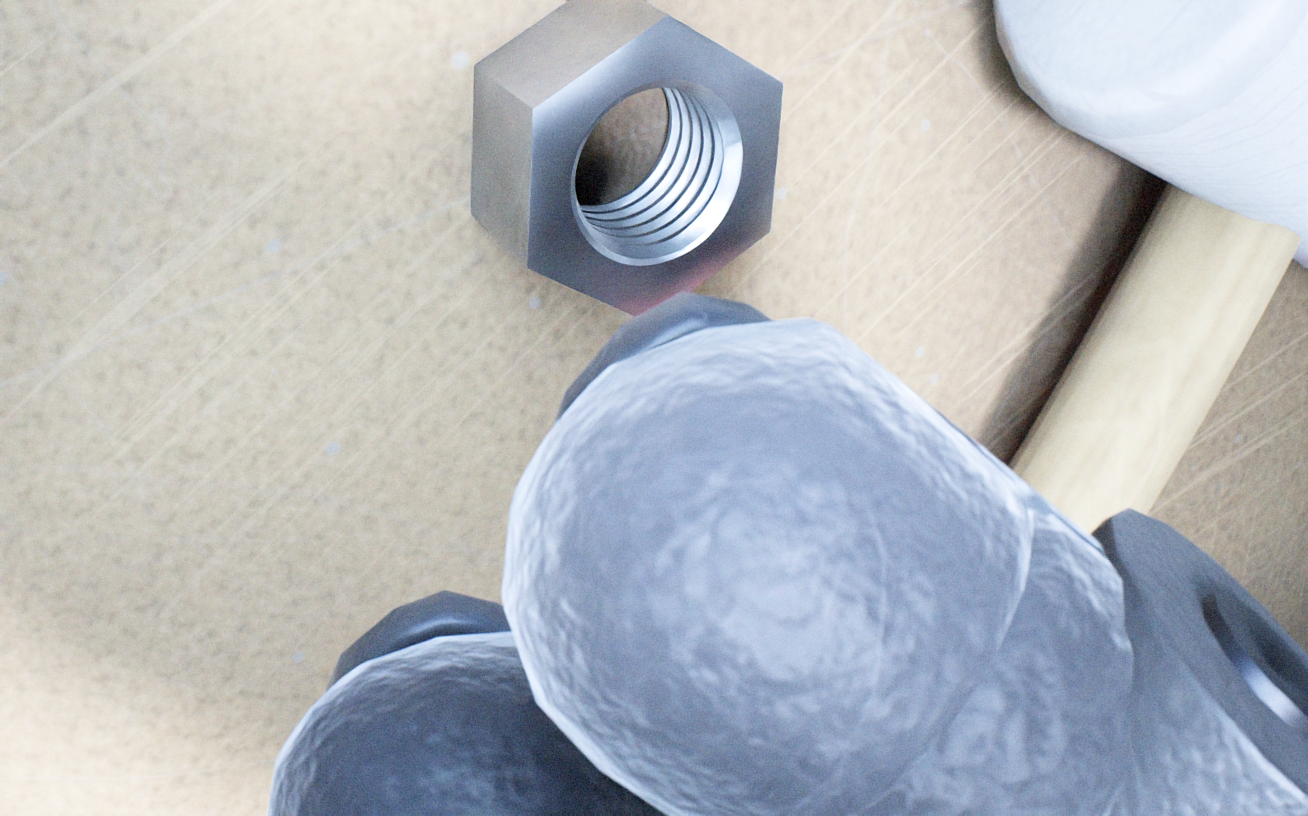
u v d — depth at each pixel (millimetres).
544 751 54
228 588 192
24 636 187
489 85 175
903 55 196
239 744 201
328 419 189
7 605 185
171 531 188
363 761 55
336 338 185
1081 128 170
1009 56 183
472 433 195
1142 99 159
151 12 167
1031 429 203
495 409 195
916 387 214
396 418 191
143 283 176
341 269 183
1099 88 164
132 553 187
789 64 191
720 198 176
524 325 192
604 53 166
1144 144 164
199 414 184
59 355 176
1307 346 243
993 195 208
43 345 175
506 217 174
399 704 56
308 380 186
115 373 179
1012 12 179
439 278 187
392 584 199
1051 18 173
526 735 54
